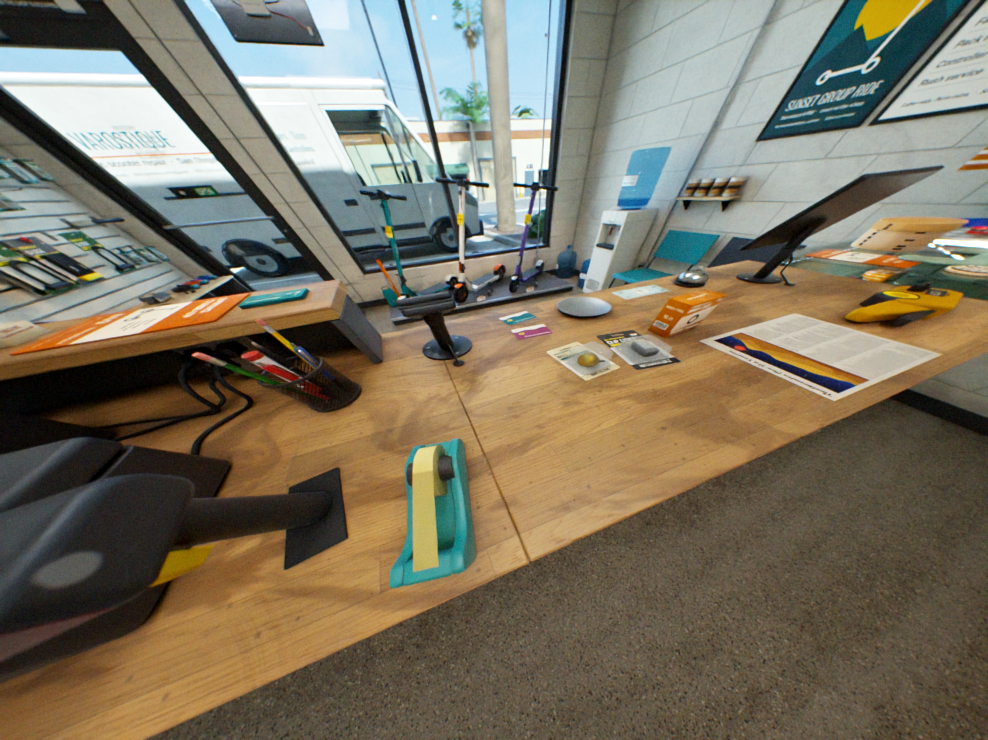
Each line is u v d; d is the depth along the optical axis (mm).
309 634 171
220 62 1289
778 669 600
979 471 936
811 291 566
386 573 196
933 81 843
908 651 609
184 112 1379
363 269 2419
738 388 334
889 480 931
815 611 673
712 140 1422
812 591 705
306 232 1981
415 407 346
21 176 1197
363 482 260
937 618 649
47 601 78
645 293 619
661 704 572
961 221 612
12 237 1136
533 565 795
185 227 1732
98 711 151
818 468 985
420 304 301
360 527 225
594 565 785
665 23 1385
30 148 1287
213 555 214
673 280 682
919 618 651
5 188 1188
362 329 416
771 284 614
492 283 2879
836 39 963
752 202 1385
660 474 246
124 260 1452
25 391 368
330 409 344
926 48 829
